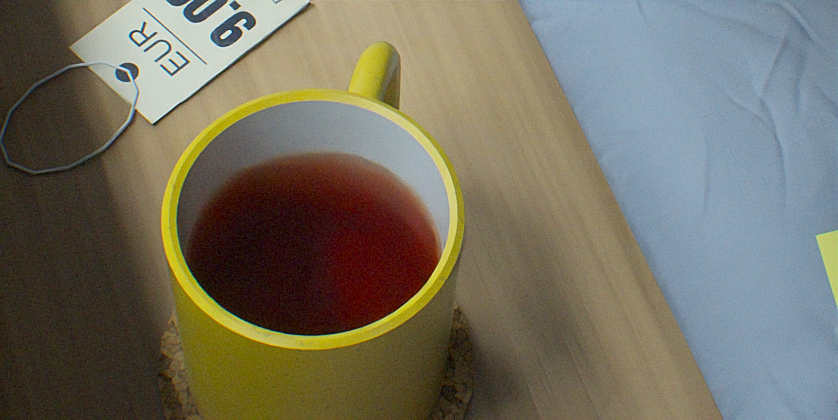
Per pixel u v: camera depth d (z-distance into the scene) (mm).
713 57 752
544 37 784
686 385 733
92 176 762
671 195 738
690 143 741
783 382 703
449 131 780
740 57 750
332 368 638
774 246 716
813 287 710
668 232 735
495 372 731
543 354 736
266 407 662
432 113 783
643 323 744
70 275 741
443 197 663
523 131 782
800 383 701
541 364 734
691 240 729
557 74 778
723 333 715
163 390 716
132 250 747
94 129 772
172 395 716
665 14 763
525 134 781
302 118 678
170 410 713
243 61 790
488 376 730
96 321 732
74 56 787
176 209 648
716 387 715
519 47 801
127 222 753
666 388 732
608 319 744
